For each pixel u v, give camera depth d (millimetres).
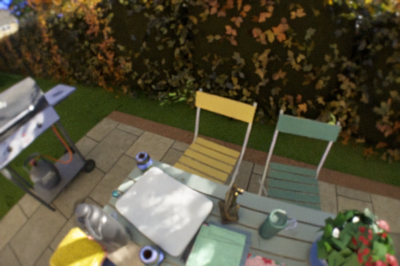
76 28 2271
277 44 1484
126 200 632
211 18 1561
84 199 1342
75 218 1186
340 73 1410
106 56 2409
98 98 2755
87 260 414
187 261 488
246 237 557
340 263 280
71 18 2012
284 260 482
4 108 732
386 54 1067
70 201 1303
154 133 2055
